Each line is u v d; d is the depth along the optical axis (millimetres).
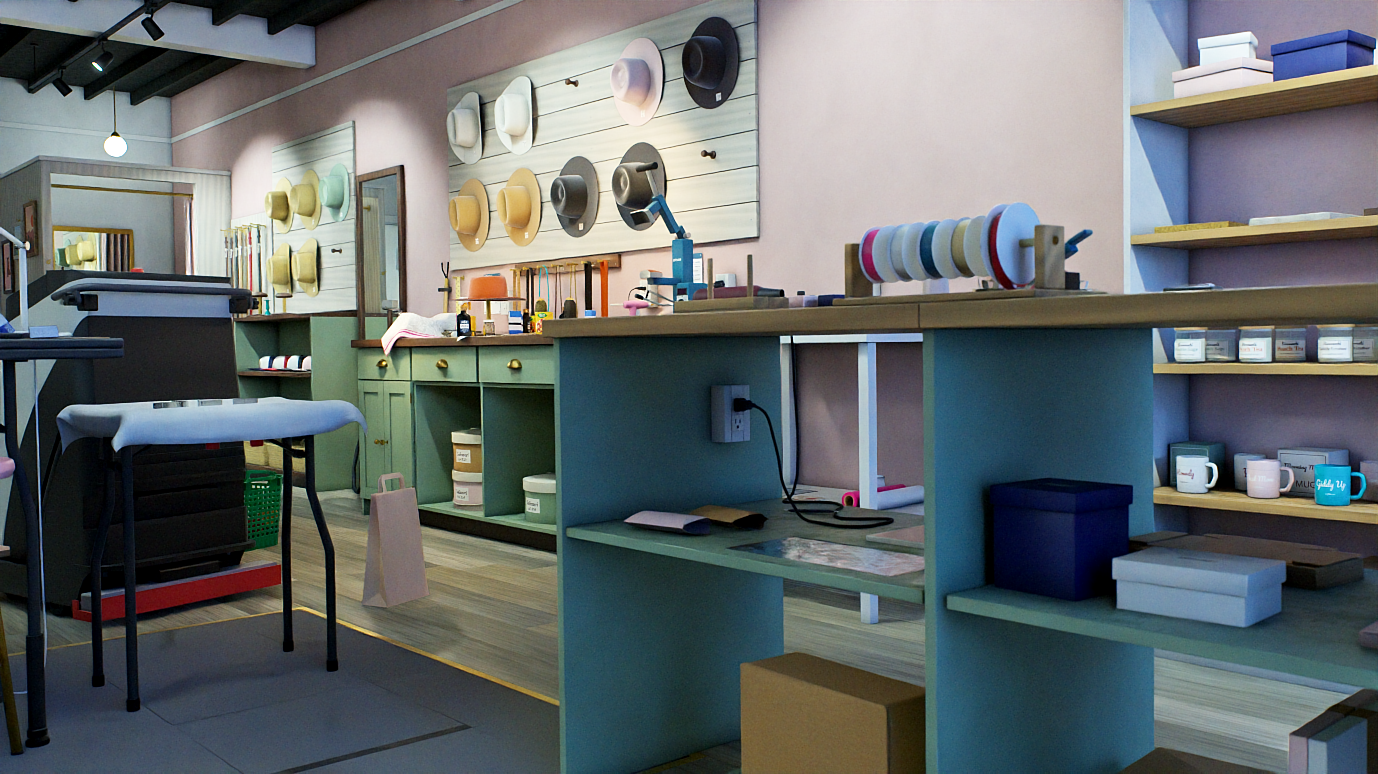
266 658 3356
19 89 9215
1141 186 3275
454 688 3035
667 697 2475
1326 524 3197
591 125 5577
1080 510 1573
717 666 2568
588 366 2329
